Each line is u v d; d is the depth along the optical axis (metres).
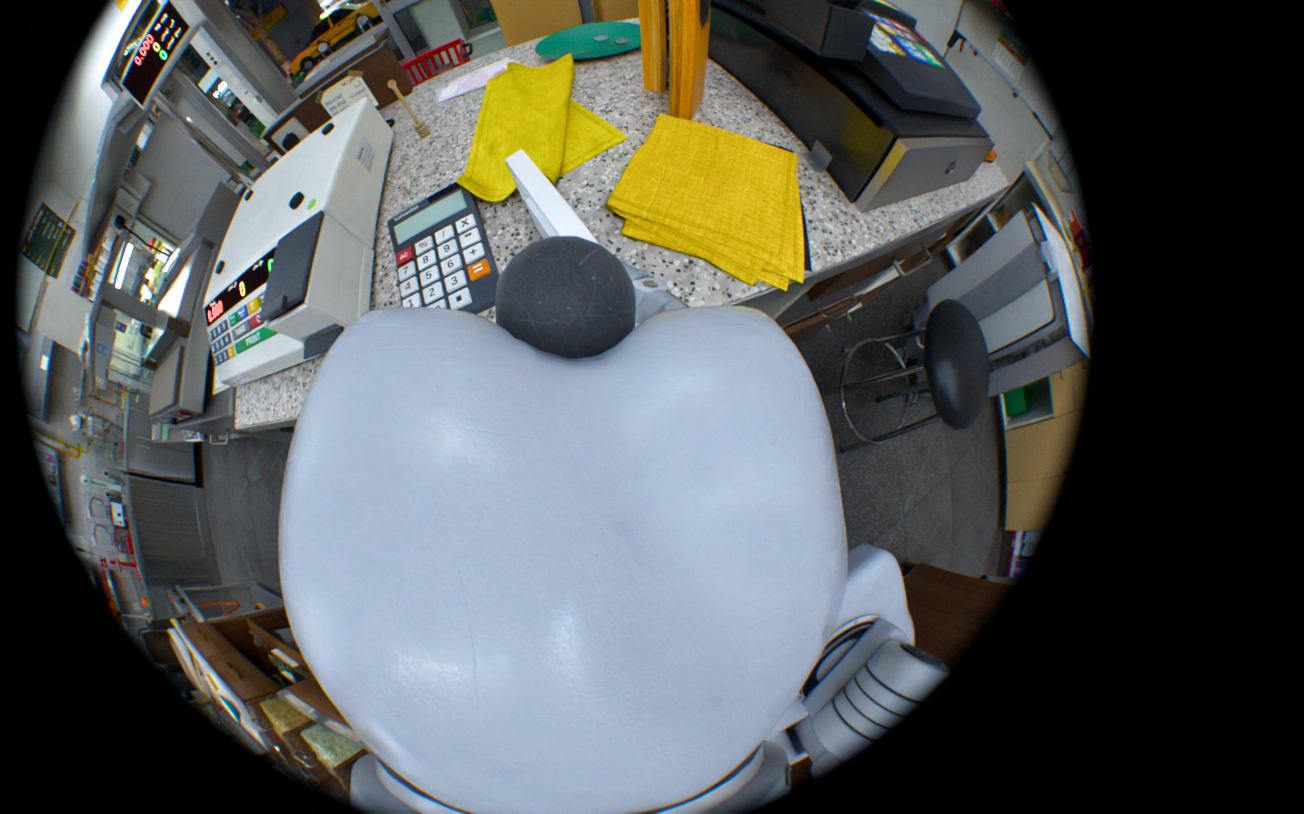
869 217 0.222
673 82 0.276
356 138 0.320
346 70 0.419
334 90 0.444
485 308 0.272
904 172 0.162
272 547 1.050
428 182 0.370
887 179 0.171
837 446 0.790
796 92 0.242
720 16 0.285
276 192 0.314
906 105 0.134
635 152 0.290
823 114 0.219
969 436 0.498
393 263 0.328
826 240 0.227
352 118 0.327
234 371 0.283
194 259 0.372
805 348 0.962
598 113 0.353
